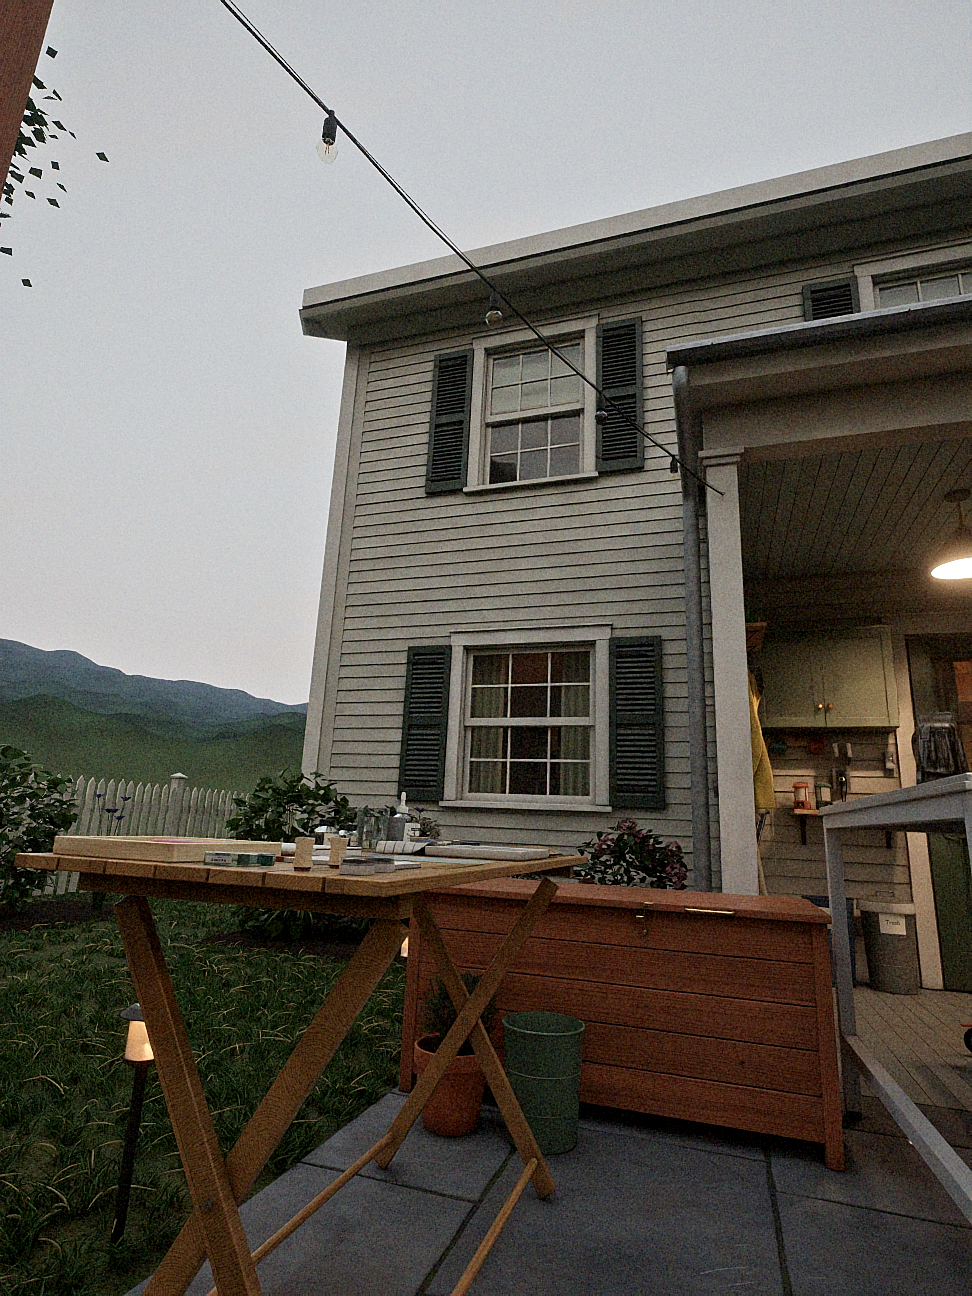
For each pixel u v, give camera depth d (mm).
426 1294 1152
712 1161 1670
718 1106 1760
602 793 4682
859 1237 1374
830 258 5138
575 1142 1715
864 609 4464
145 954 888
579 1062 1746
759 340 2639
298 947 4043
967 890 2757
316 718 5543
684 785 4544
